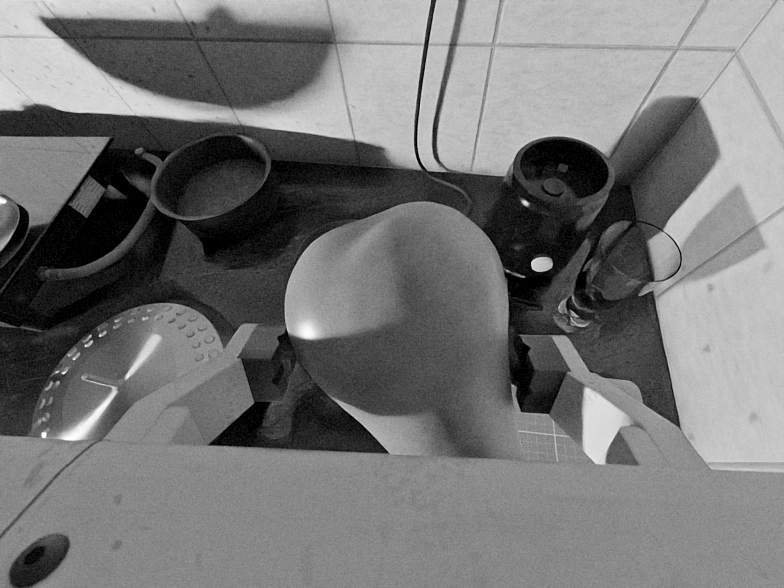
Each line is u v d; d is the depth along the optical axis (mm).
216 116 564
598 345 422
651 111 435
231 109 546
